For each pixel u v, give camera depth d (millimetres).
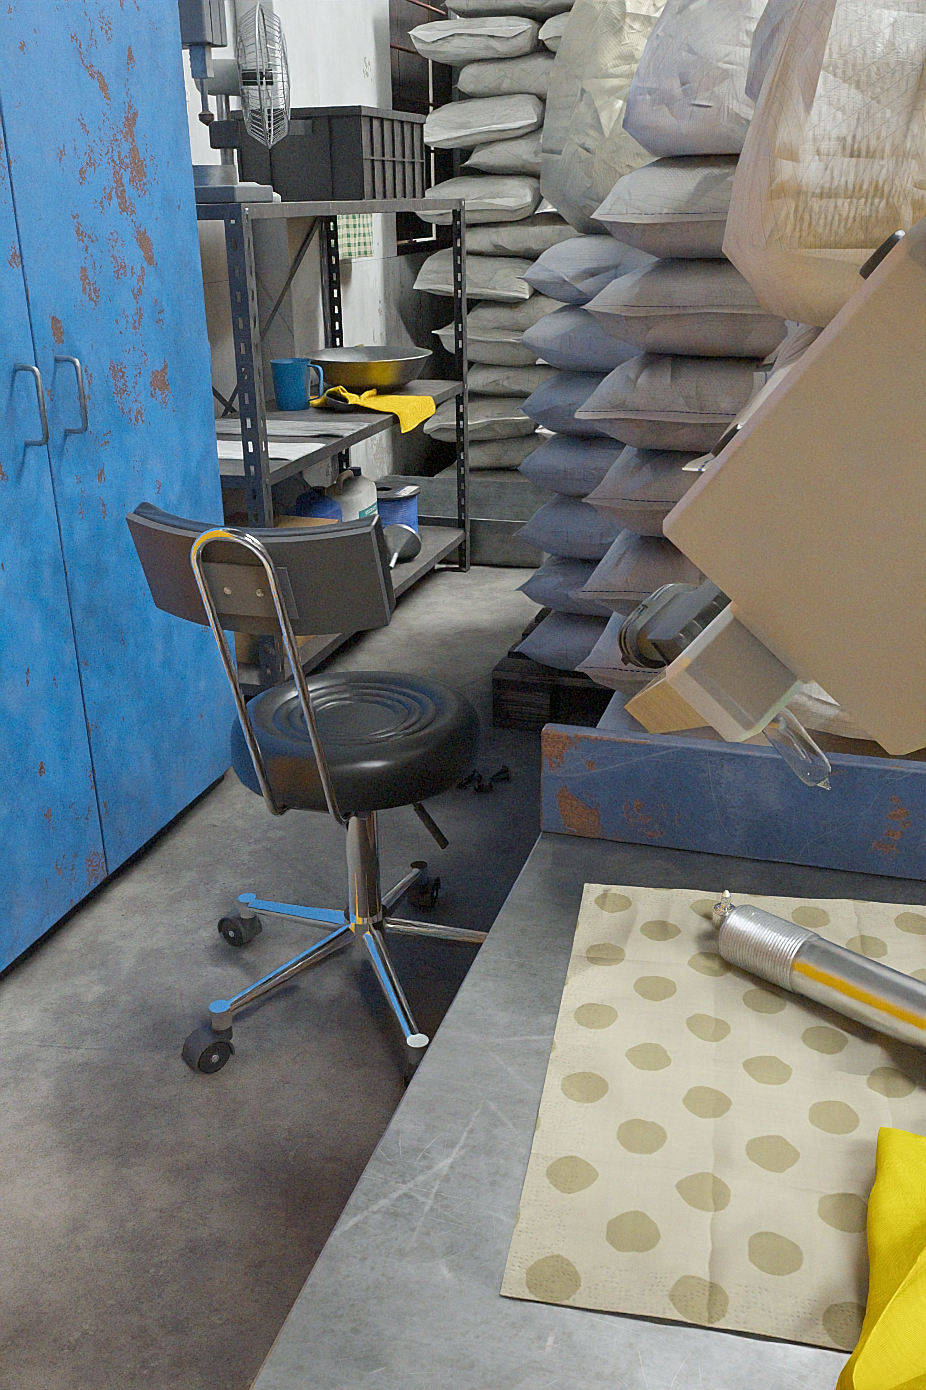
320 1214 1545
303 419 3330
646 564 1883
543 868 634
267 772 1667
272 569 1360
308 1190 1583
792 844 628
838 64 697
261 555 1349
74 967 2053
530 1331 376
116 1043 1866
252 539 1344
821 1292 386
